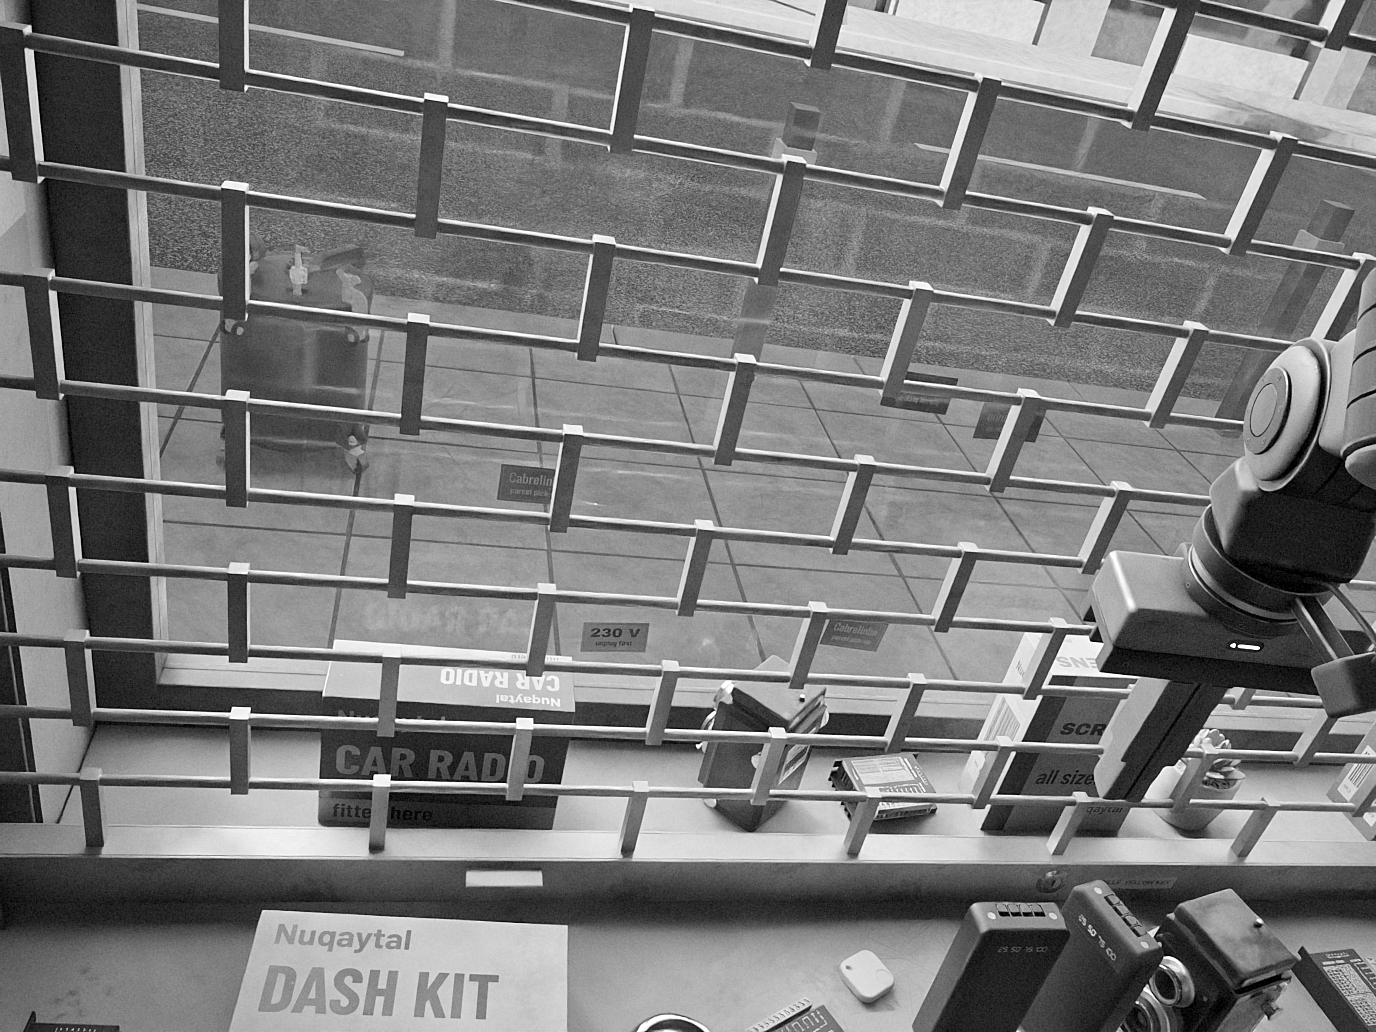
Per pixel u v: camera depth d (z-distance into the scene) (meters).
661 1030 0.844
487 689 0.923
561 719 0.924
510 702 0.915
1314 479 0.487
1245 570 0.536
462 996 0.776
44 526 0.807
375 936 0.801
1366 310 0.432
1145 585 0.572
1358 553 0.524
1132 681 1.025
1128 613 0.561
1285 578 0.533
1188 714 0.625
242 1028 0.725
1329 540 0.524
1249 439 0.517
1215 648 0.571
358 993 0.762
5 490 0.724
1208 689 0.610
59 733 0.886
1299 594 0.529
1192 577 0.567
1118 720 0.663
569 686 0.946
